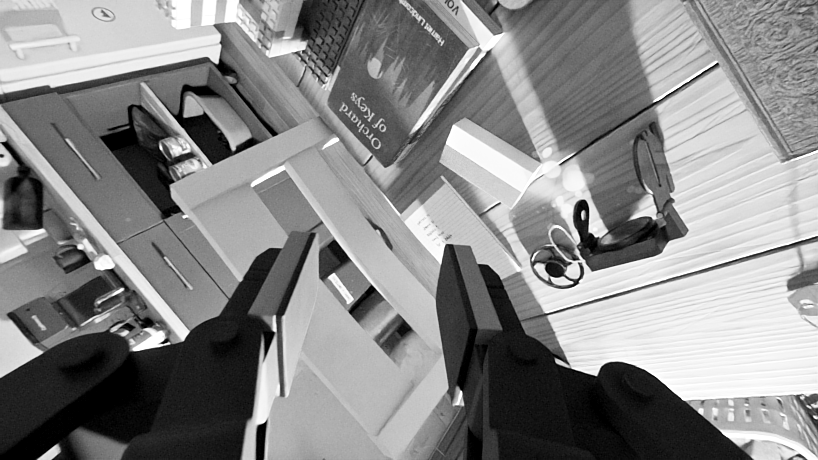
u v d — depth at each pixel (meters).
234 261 0.436
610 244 0.321
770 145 0.266
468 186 0.445
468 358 0.077
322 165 0.533
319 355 0.447
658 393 0.062
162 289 1.245
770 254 0.304
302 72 0.514
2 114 1.195
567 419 0.056
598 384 0.064
